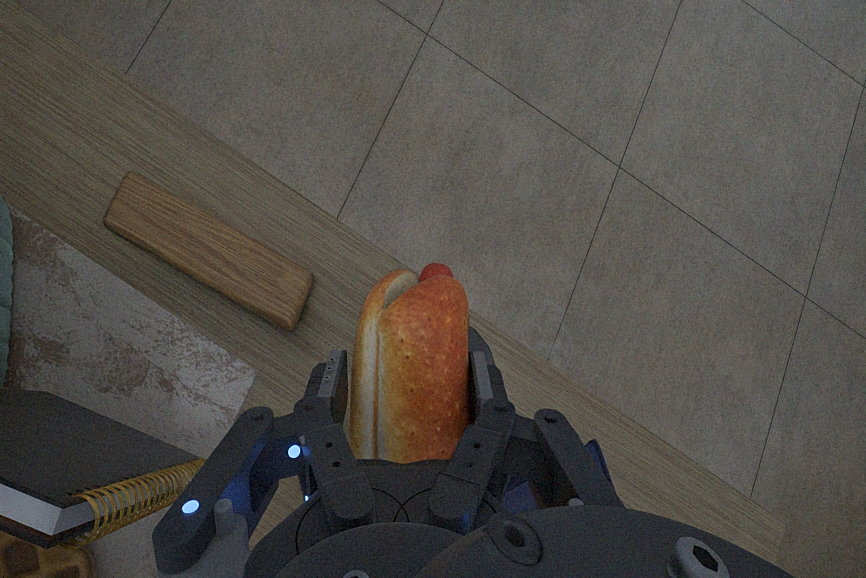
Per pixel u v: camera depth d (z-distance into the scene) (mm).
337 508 141
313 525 147
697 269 1418
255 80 1332
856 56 1603
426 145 1367
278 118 1325
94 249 456
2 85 467
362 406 227
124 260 458
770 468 1359
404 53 1399
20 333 436
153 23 1319
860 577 1347
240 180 483
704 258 1426
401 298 216
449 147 1375
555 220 1384
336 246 486
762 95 1534
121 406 438
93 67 481
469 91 1408
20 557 399
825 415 1403
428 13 1427
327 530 146
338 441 169
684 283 1407
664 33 1521
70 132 469
